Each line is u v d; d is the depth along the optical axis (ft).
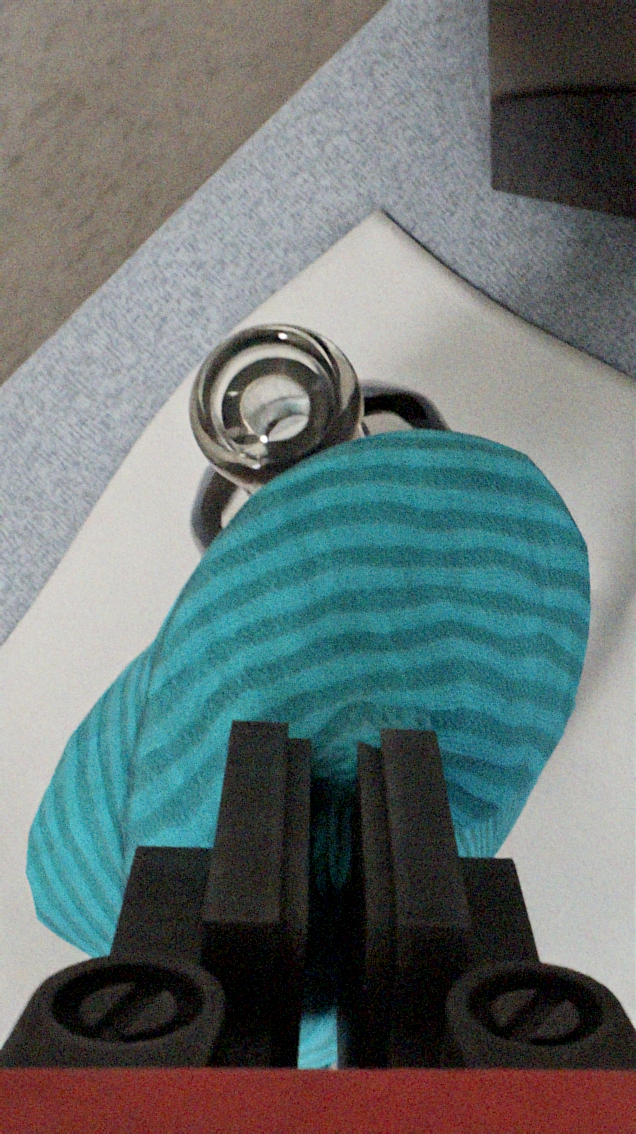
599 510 1.233
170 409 1.209
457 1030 0.322
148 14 1.292
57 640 1.185
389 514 0.509
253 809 0.390
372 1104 0.214
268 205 1.236
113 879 0.536
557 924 1.199
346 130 1.248
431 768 0.431
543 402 1.236
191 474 1.206
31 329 1.532
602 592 1.227
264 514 0.507
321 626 0.485
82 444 1.205
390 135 1.251
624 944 1.202
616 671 1.221
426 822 0.397
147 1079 0.213
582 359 1.242
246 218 1.234
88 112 1.328
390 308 1.232
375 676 0.474
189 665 0.497
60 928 0.572
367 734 0.454
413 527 0.511
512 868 0.437
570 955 1.197
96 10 1.228
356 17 1.609
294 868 0.372
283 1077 0.218
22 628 1.183
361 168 1.246
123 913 0.384
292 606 0.489
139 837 0.517
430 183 1.250
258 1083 0.216
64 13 1.196
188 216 1.233
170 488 1.203
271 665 0.482
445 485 0.526
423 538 0.510
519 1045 0.319
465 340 1.235
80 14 1.214
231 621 0.494
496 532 0.529
